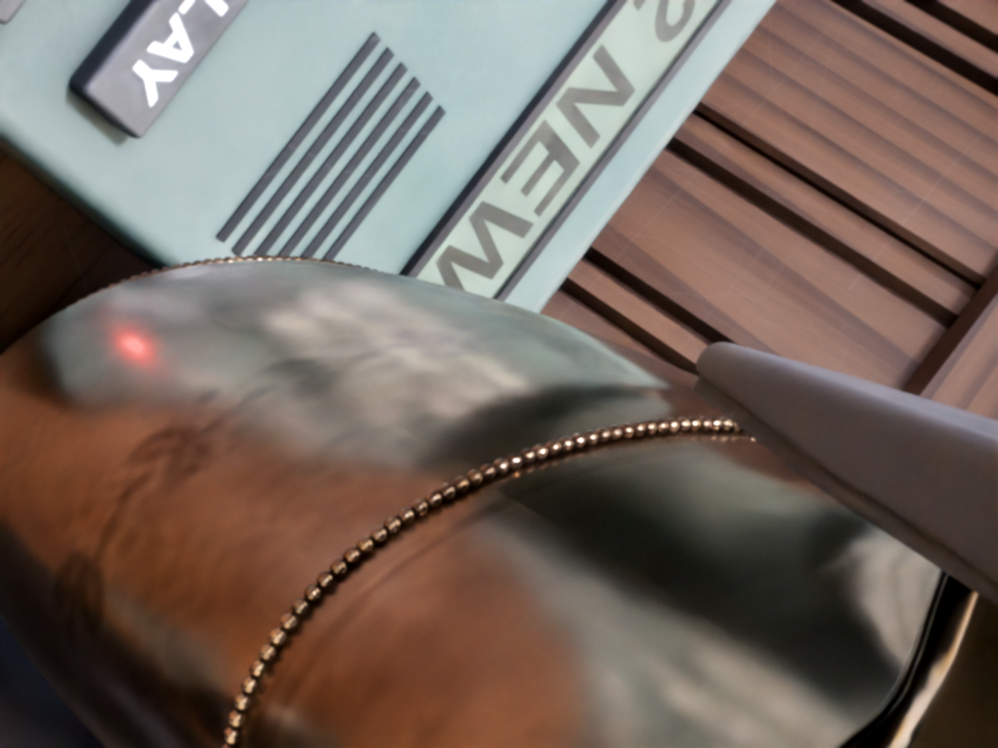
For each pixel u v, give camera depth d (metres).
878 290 0.479
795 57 0.503
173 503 0.146
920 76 0.494
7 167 0.338
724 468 0.144
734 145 0.500
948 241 0.478
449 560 0.132
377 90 0.314
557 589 0.126
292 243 0.316
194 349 0.163
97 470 0.153
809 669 0.111
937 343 0.471
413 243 0.337
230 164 0.299
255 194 0.305
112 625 0.145
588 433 0.145
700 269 0.490
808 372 0.107
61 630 0.151
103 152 0.281
